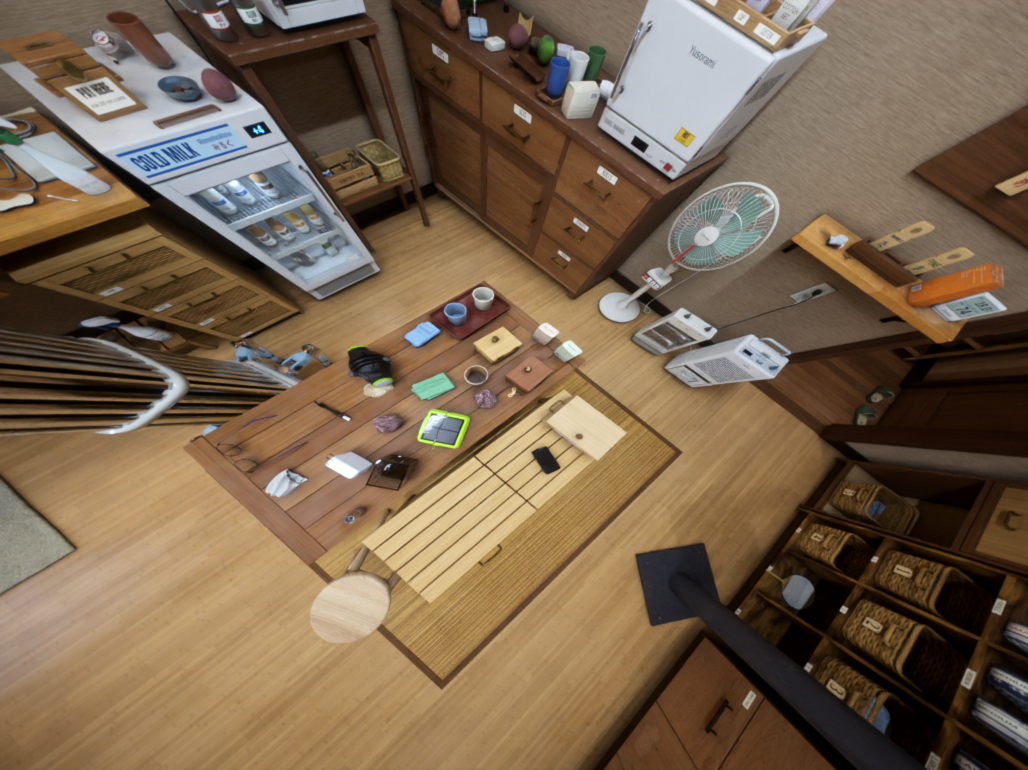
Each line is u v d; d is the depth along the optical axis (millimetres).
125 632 1000
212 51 756
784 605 1262
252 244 942
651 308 1691
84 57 531
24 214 622
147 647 997
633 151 817
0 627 961
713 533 1382
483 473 913
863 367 1801
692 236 932
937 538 1252
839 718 689
